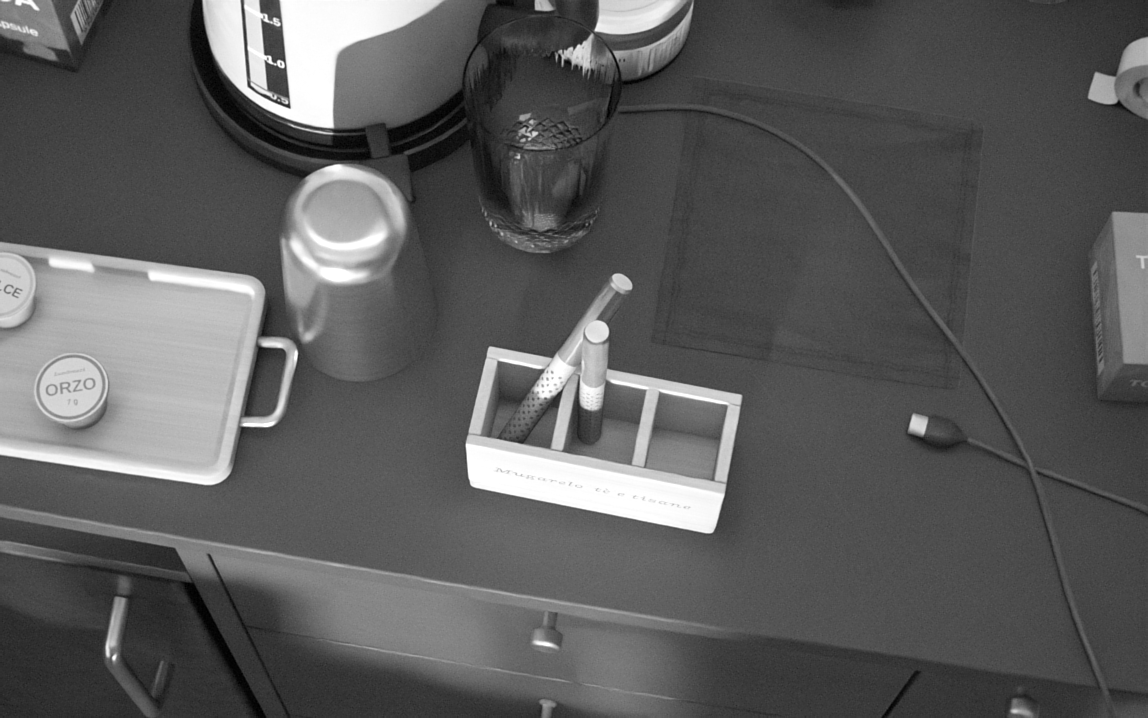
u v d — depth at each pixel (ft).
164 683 4.447
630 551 3.256
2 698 5.243
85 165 3.512
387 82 3.314
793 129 3.569
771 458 3.325
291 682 4.413
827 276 3.456
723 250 3.471
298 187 3.097
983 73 3.629
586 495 3.210
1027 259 3.481
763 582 3.240
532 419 3.174
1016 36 3.662
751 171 3.534
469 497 3.286
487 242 3.470
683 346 3.398
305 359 3.369
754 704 3.913
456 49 3.365
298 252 3.056
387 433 3.327
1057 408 3.371
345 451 3.312
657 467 3.272
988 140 3.574
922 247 3.482
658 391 3.150
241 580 3.695
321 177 3.092
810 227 3.493
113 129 3.542
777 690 3.786
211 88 3.501
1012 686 3.509
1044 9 3.688
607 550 3.255
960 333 3.419
